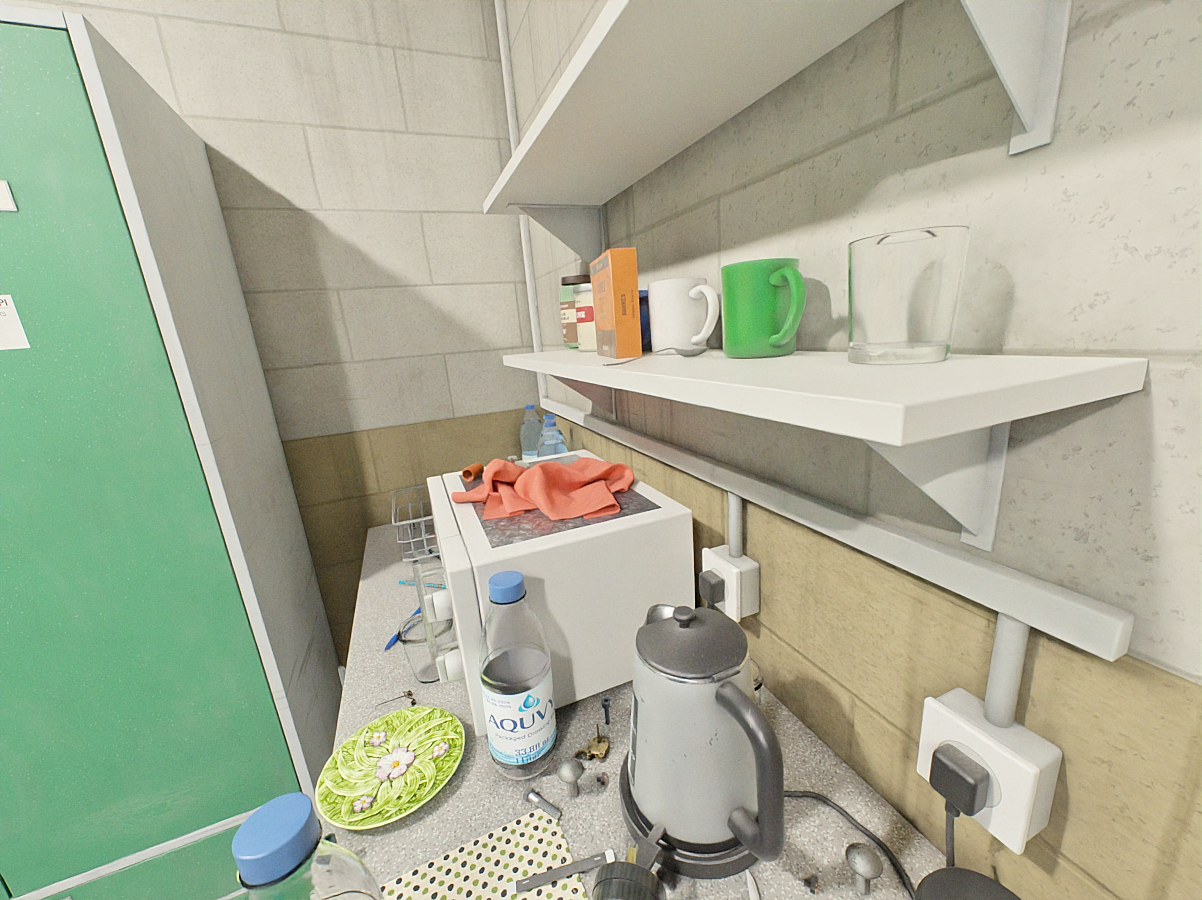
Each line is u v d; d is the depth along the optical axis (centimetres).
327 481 142.1
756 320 48.4
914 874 47.3
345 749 64.9
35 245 74.1
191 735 96.9
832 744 61.4
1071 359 31.6
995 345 37.1
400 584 111.8
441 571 72.4
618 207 90.1
